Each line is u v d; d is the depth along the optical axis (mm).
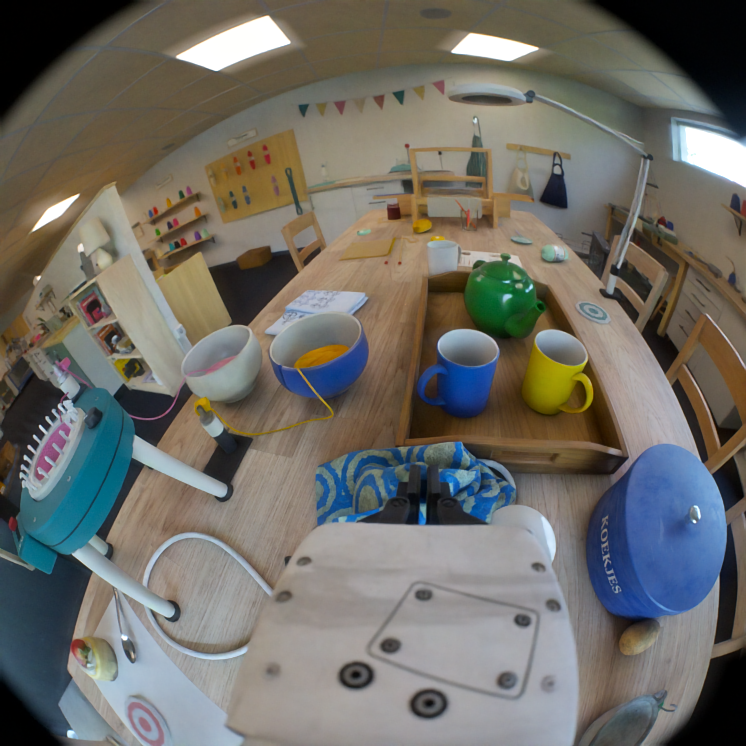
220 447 417
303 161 2562
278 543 306
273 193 2923
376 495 228
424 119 1924
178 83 774
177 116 1353
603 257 1185
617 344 432
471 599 64
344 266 854
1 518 357
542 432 336
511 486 270
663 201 1181
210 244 3709
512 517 216
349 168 2558
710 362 802
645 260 602
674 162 711
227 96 1421
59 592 548
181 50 400
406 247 906
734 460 555
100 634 191
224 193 2977
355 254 913
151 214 3185
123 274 1233
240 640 222
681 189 821
